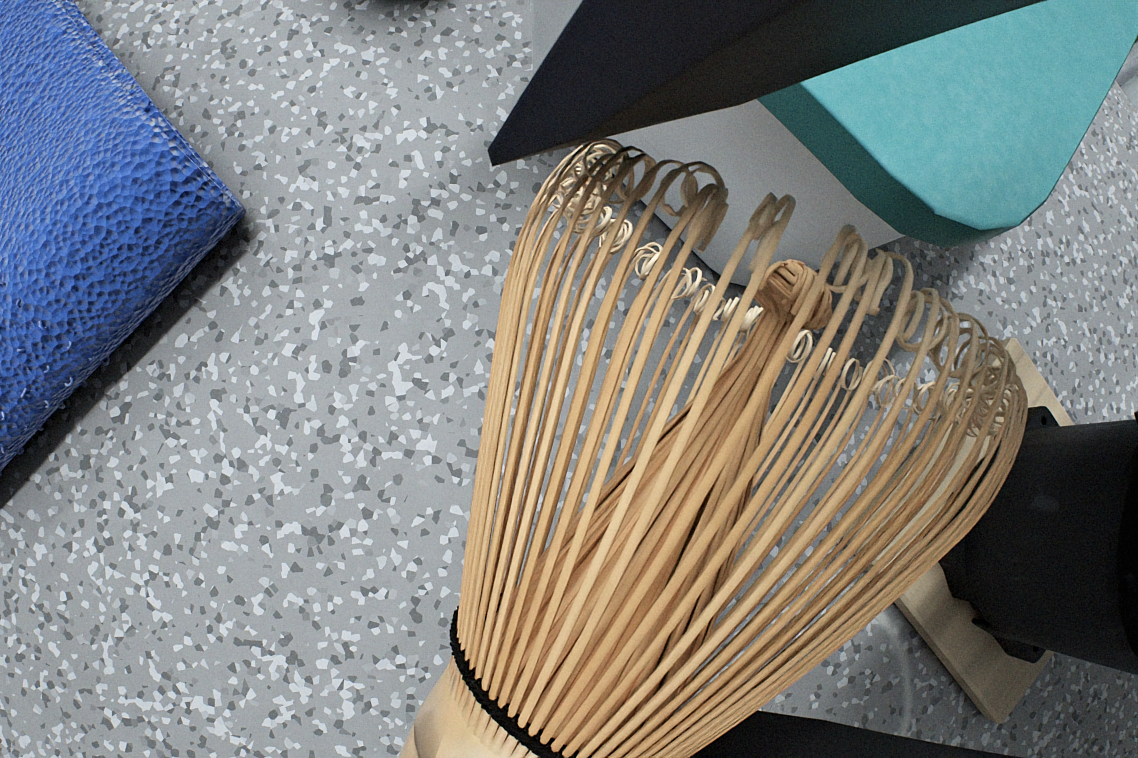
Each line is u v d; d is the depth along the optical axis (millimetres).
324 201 163
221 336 155
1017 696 159
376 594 152
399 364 160
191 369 153
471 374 162
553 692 57
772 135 104
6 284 122
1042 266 189
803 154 102
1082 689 171
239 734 142
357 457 156
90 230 126
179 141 140
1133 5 98
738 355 72
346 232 162
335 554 152
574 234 169
